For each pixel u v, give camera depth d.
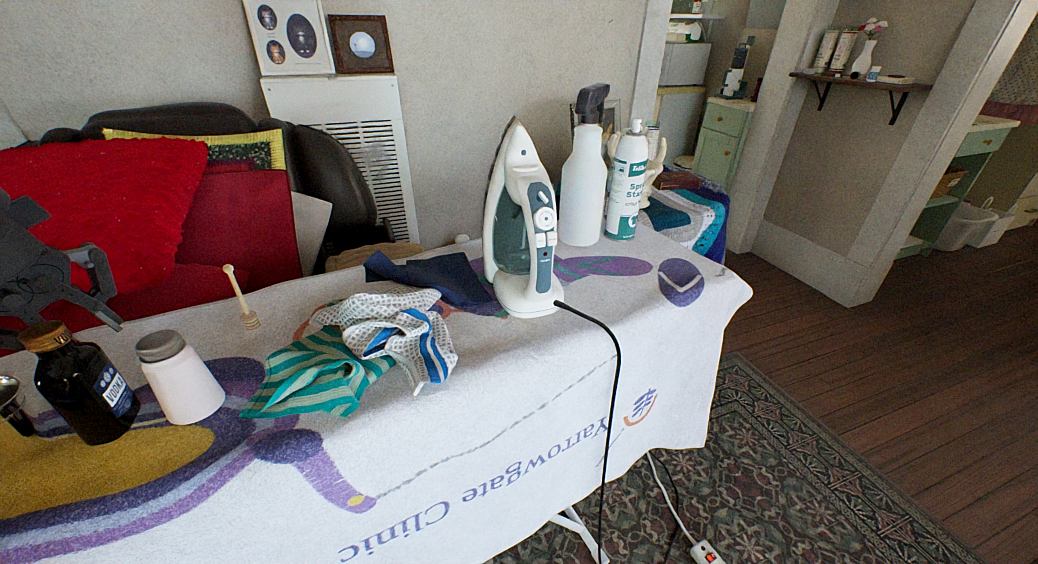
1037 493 1.355
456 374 0.533
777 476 1.385
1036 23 2.278
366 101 1.392
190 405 0.460
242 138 0.969
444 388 0.515
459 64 1.555
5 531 0.362
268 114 1.418
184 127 1.024
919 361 1.876
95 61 1.202
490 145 1.758
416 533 0.605
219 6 1.237
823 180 2.234
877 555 1.184
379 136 1.485
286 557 0.493
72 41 1.165
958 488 1.365
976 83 1.628
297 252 0.960
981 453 1.478
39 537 0.362
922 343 1.982
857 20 1.952
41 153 0.767
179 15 1.216
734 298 0.793
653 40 1.762
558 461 0.712
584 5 1.608
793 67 2.142
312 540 0.500
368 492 0.506
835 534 1.231
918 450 1.485
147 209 0.731
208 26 1.251
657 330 0.671
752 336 2.006
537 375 0.567
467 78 1.590
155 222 0.726
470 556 0.726
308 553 0.507
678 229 1.340
